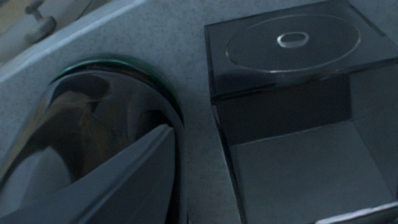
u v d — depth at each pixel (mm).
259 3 201
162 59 217
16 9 1101
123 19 205
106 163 63
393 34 209
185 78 223
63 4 583
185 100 230
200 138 244
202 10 203
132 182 62
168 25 207
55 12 553
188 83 225
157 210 74
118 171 61
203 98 230
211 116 236
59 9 557
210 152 249
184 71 221
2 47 563
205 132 241
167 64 219
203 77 223
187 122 238
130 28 208
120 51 214
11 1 1087
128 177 60
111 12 206
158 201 75
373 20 205
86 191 55
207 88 226
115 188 57
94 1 446
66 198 53
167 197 81
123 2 213
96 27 207
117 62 205
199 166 254
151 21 206
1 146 246
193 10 203
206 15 205
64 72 208
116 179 59
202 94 228
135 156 66
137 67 207
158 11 203
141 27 207
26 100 229
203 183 262
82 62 205
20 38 527
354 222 286
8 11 1103
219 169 256
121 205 58
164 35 210
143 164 65
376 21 205
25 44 454
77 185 56
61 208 50
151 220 71
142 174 65
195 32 209
